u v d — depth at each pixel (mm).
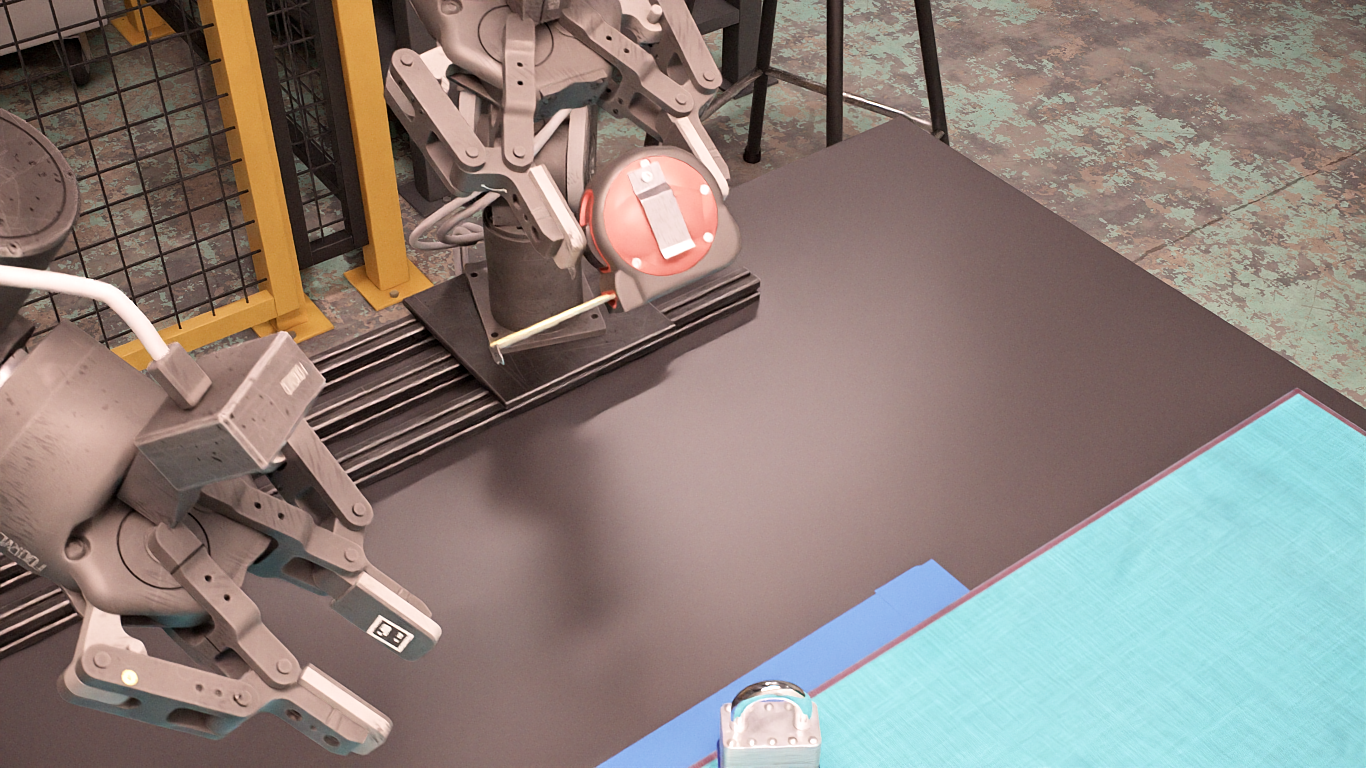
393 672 922
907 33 3081
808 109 2876
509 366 1083
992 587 970
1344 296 2473
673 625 949
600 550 993
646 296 641
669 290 645
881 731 890
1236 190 2687
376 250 2416
